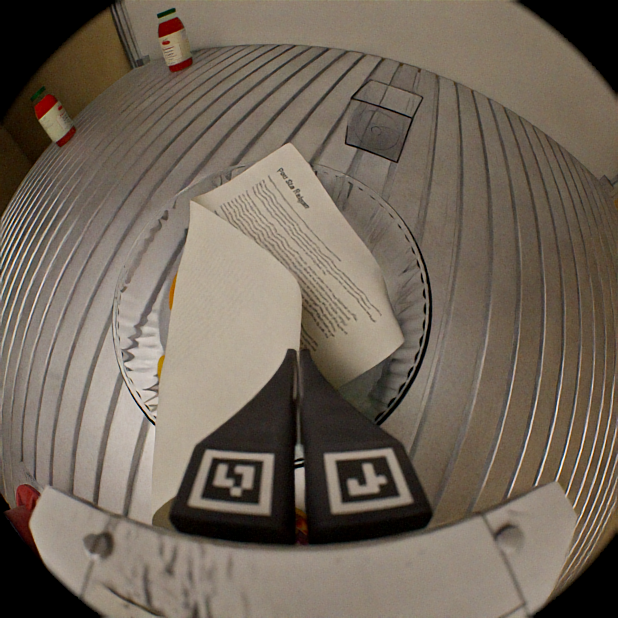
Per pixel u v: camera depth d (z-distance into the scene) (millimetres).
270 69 381
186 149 302
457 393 218
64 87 541
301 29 391
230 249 161
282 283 140
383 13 295
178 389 134
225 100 340
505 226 276
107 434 202
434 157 304
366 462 53
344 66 391
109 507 168
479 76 363
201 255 170
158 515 100
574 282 260
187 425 120
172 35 290
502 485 189
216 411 127
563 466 188
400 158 298
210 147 299
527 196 299
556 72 208
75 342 224
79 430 199
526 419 209
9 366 199
